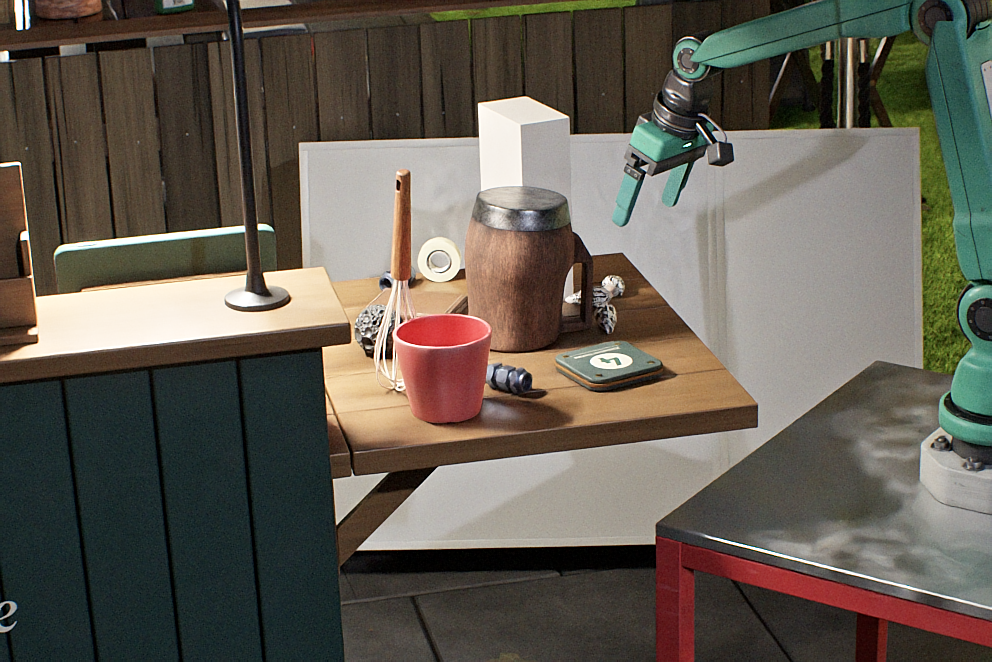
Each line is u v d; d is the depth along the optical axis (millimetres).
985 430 2365
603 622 3877
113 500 2195
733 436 3924
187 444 2191
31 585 2209
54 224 4196
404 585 4043
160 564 2232
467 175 3901
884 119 6019
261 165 4245
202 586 2251
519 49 4274
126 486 2193
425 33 4221
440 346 2393
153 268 2422
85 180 4179
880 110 6003
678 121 2543
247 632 2282
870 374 2787
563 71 4310
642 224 3895
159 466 2215
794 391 3911
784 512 2408
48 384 2136
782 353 3906
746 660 3722
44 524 2188
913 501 2420
